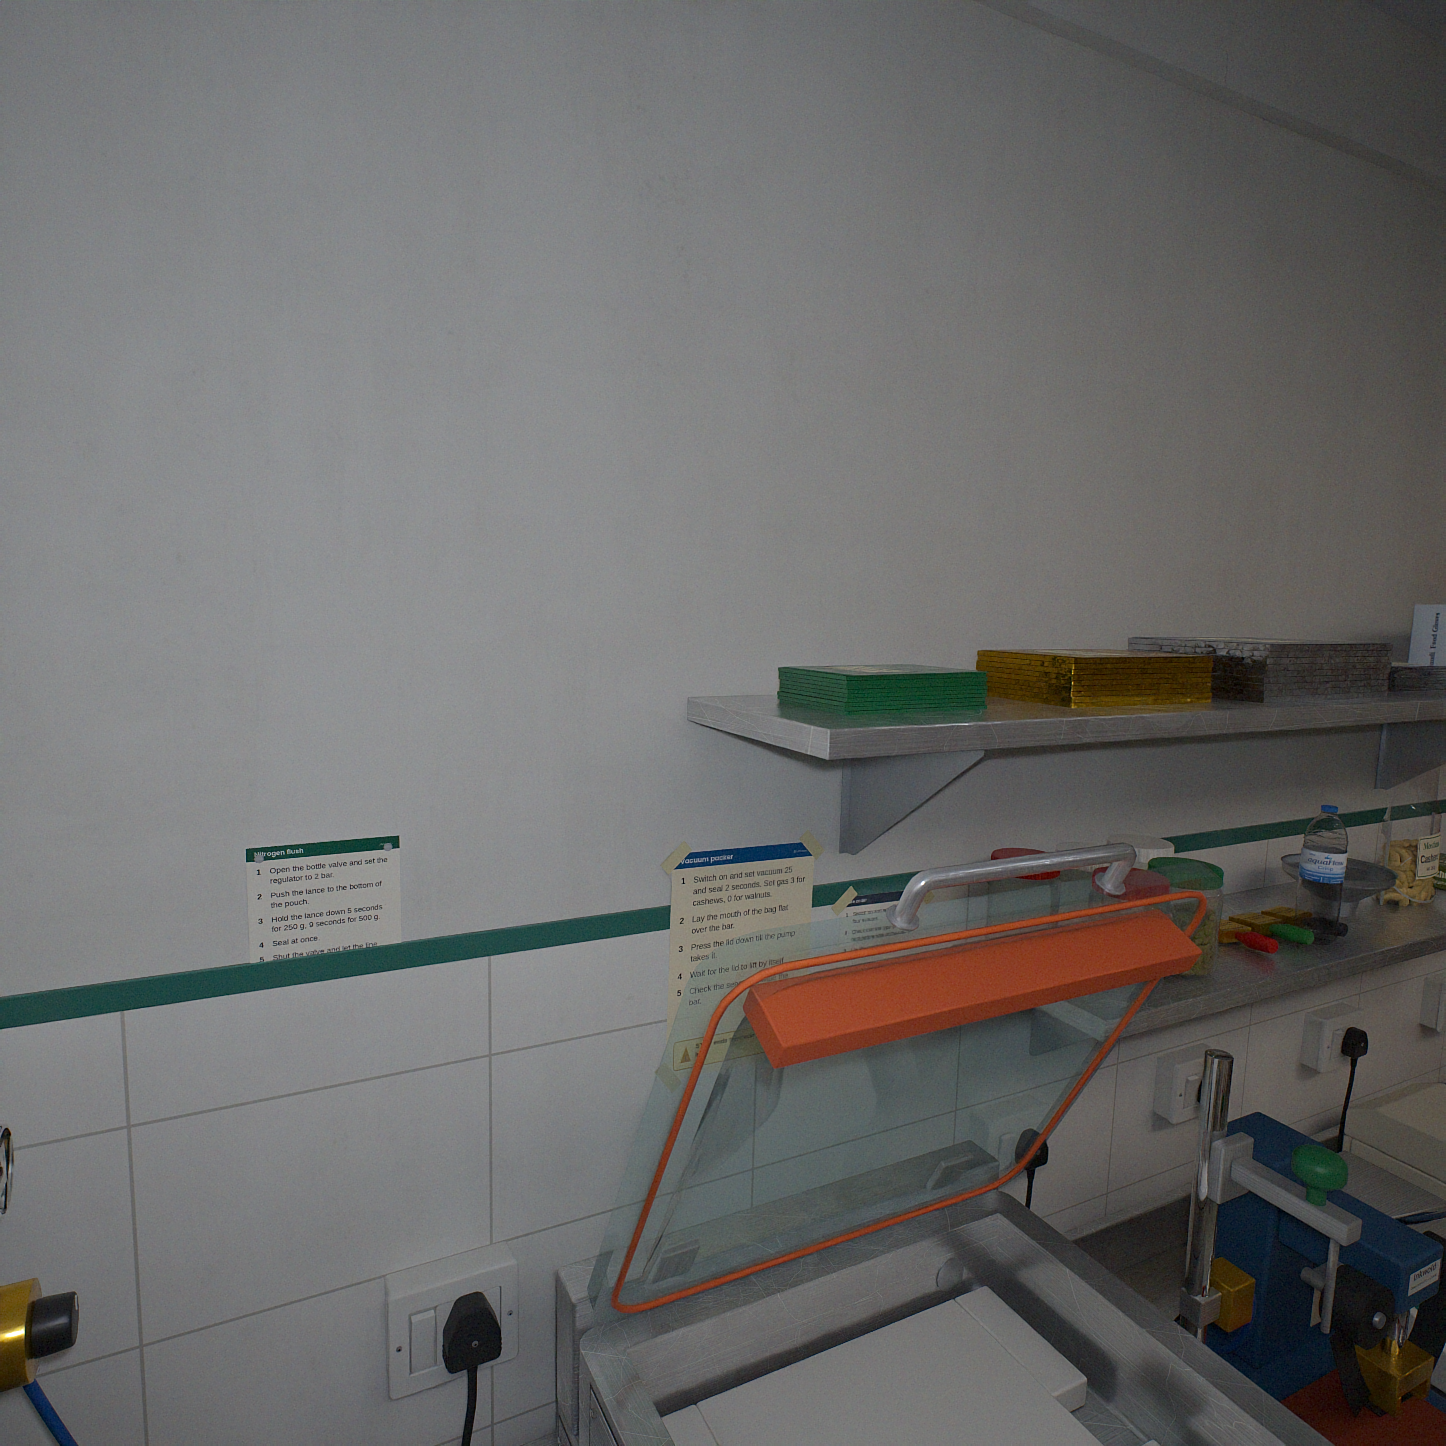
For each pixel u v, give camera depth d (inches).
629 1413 29.42
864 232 39.31
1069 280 44.70
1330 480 55.74
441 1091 35.25
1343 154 52.68
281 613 31.03
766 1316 34.62
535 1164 37.37
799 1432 32.08
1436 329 58.77
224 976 31.36
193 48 28.10
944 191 40.87
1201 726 37.24
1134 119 45.33
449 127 31.56
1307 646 42.13
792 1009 24.02
